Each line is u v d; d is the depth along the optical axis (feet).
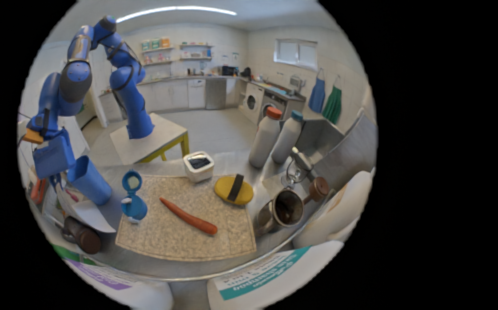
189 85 8.311
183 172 1.194
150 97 8.252
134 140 1.879
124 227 0.633
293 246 0.378
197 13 4.633
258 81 7.486
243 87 8.877
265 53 6.642
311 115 4.297
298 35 2.819
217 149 5.752
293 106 4.586
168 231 0.676
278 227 0.473
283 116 5.045
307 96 4.292
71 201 1.774
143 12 3.255
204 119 8.449
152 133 2.047
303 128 2.272
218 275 0.248
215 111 9.664
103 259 0.281
